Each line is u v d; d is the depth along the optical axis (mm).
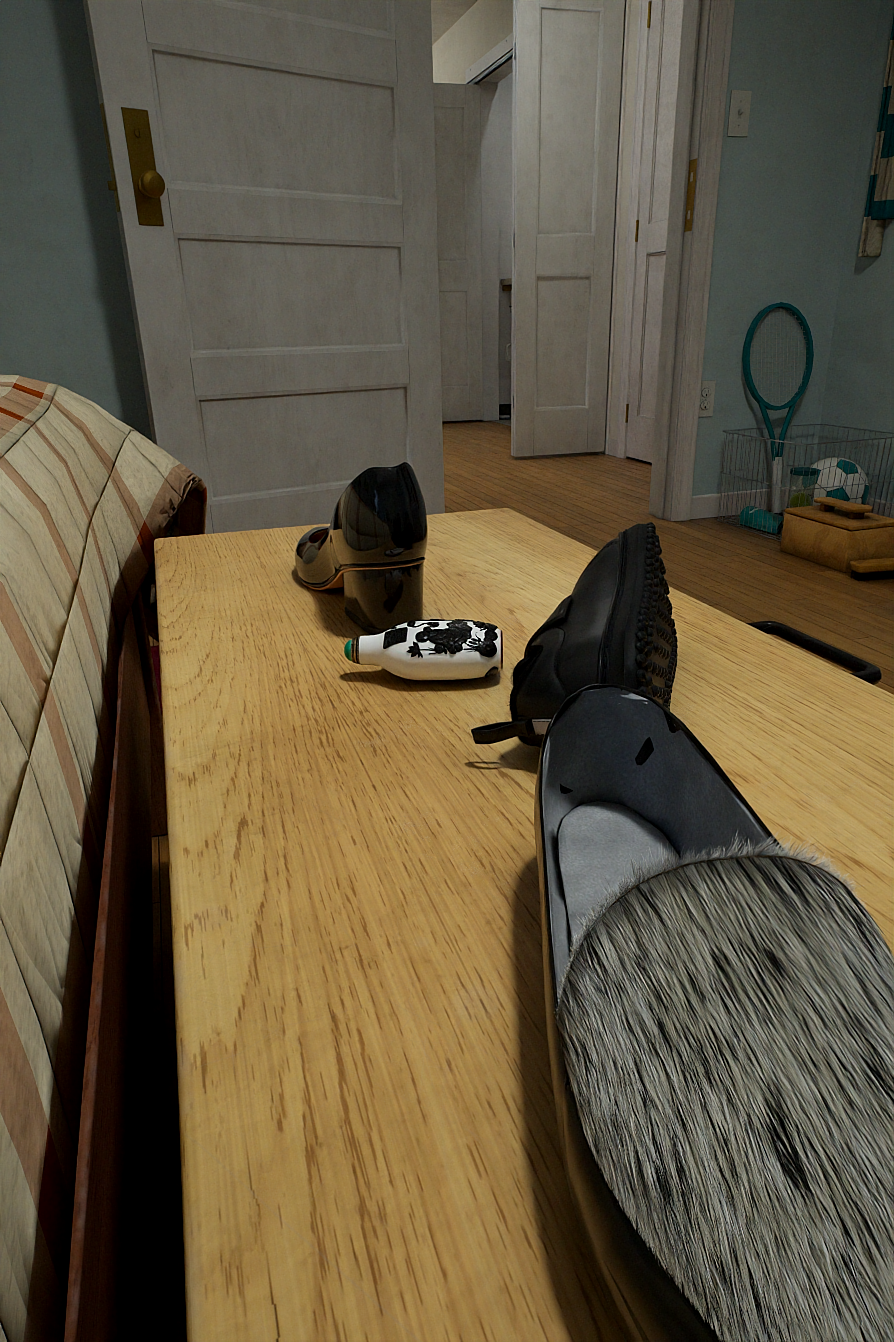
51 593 472
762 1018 178
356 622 597
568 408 4389
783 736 427
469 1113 228
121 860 572
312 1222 201
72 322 2227
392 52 2168
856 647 1825
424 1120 226
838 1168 156
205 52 1931
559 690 387
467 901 310
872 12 2620
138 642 1097
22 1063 247
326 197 2176
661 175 3783
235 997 268
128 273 1980
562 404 4383
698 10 2496
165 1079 813
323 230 2193
